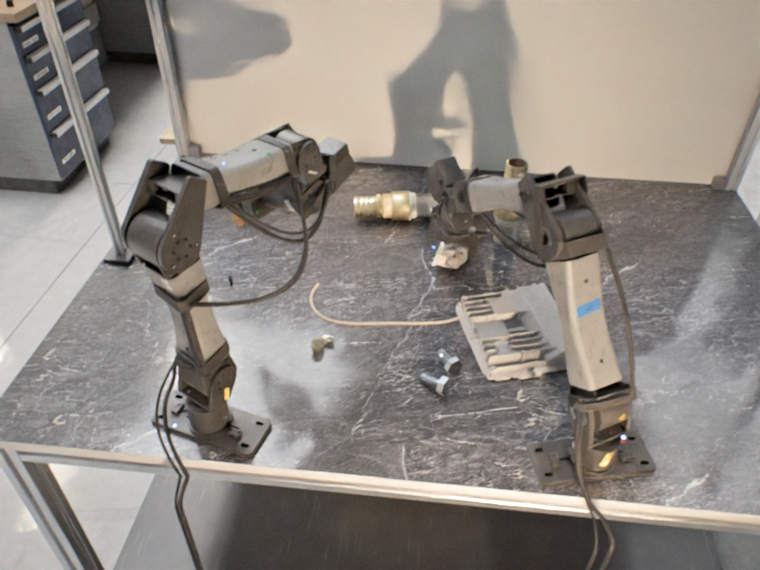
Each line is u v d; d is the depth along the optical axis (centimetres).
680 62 150.2
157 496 170.1
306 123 170.1
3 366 237.4
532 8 146.1
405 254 143.2
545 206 89.0
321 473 99.4
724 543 186.9
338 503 169.1
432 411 108.7
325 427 105.8
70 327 123.6
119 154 364.7
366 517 166.1
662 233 150.9
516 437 104.8
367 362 117.4
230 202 83.2
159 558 157.0
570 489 97.4
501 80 157.3
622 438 103.6
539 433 105.4
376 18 151.1
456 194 113.7
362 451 102.3
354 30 153.4
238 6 152.7
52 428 105.1
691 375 115.9
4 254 290.5
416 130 168.0
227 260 140.7
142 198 80.6
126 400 109.8
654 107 157.6
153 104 417.7
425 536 162.2
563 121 162.3
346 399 110.5
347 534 162.4
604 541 161.8
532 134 165.3
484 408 109.4
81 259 288.3
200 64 162.8
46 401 109.4
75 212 317.9
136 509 193.0
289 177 91.5
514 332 122.4
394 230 150.5
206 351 92.5
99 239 300.4
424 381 112.2
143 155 364.2
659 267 140.7
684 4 142.3
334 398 110.7
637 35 147.4
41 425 105.5
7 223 309.7
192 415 100.3
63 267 283.6
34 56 288.9
